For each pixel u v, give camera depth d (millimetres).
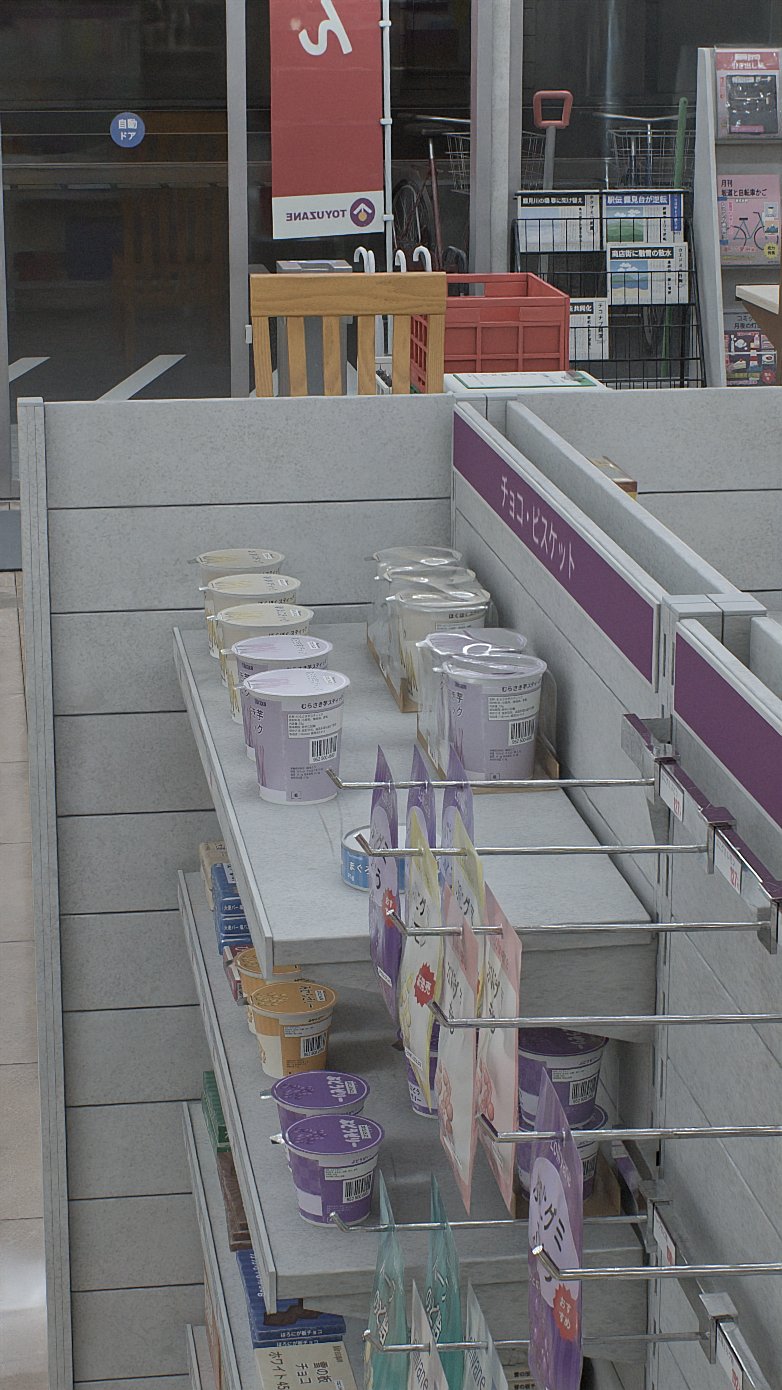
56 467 2774
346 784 1820
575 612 2243
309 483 2814
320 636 2780
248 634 2446
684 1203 1953
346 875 2064
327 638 2772
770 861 1705
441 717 2374
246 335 9320
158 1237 2997
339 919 1994
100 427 2770
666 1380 2026
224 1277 2563
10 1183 4346
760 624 1895
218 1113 2806
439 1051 1606
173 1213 2992
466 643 2364
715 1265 1169
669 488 2868
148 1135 2966
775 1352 1733
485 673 2269
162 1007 2934
